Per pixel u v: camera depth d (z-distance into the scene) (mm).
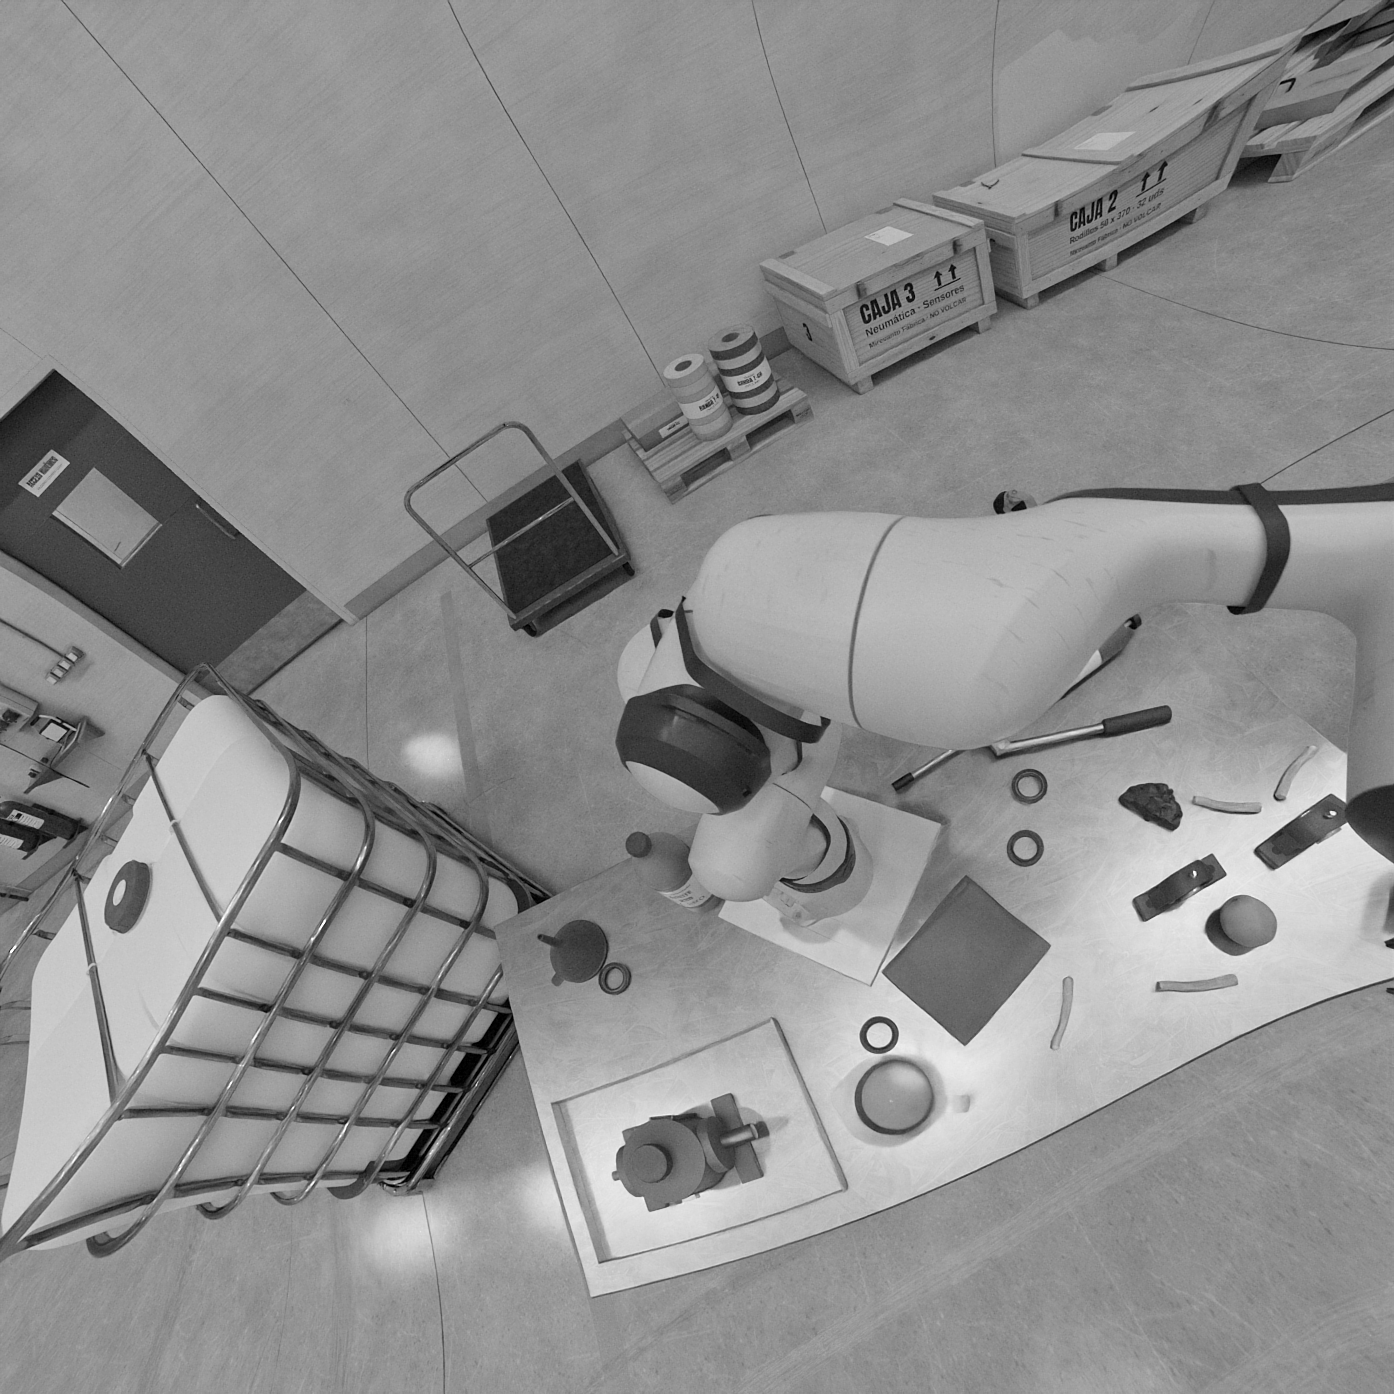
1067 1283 1073
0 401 2185
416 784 2796
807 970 936
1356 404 1769
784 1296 1256
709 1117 806
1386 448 1656
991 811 937
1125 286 2553
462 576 3498
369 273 2435
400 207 2270
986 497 2287
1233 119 2294
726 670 354
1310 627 1501
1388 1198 995
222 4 1699
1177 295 2380
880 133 2536
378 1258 1687
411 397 2939
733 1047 913
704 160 2484
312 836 1268
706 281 2952
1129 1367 1004
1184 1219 1054
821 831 786
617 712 2514
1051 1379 1028
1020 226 2375
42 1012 1300
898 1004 851
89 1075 1086
